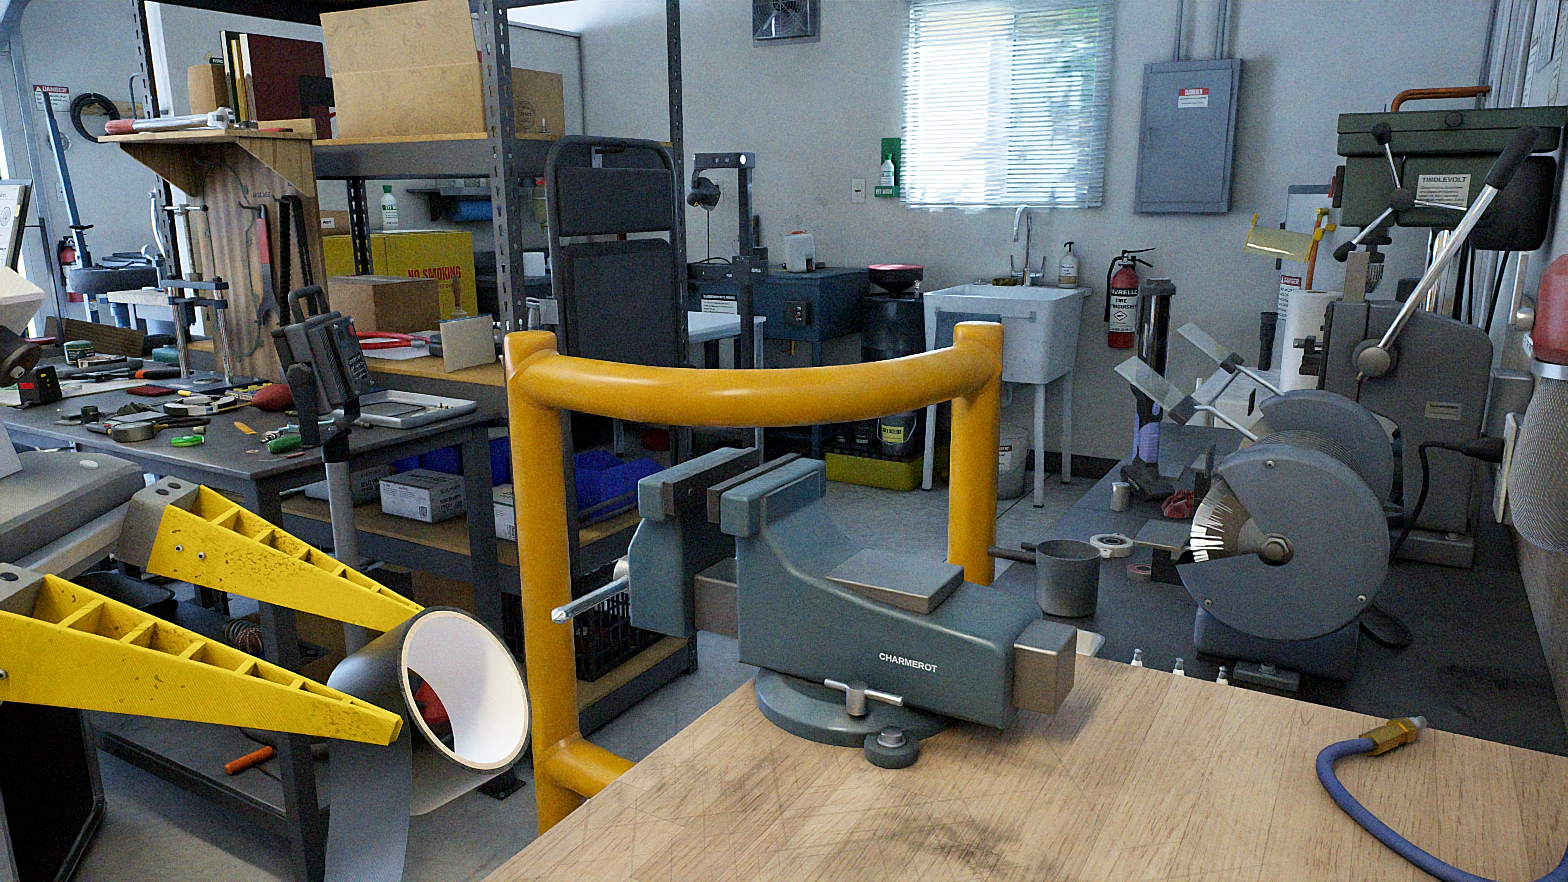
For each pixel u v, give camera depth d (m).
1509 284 2.152
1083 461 4.749
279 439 1.798
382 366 2.372
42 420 2.064
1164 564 1.053
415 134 2.229
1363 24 3.878
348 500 1.634
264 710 0.315
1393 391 1.388
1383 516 0.921
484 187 4.918
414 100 2.210
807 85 5.060
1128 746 0.740
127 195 6.872
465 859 2.063
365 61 2.250
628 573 0.897
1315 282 3.648
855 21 4.871
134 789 2.313
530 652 1.690
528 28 5.351
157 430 1.934
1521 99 2.395
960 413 1.680
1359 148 1.693
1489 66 3.715
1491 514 1.582
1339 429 1.178
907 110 4.809
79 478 0.360
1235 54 4.109
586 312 2.212
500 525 2.408
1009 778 0.701
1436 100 3.813
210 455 1.781
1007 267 4.746
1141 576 1.316
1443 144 1.635
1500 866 0.607
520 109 2.224
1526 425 0.722
